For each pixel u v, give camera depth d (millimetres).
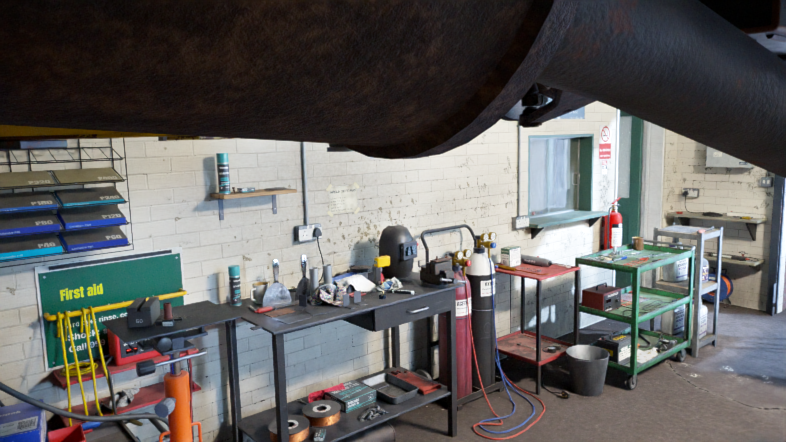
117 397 2685
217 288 3040
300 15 86
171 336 1856
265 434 2952
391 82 106
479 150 4197
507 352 4101
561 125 4786
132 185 2730
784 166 278
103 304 2688
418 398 3313
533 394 3950
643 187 6090
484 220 4298
